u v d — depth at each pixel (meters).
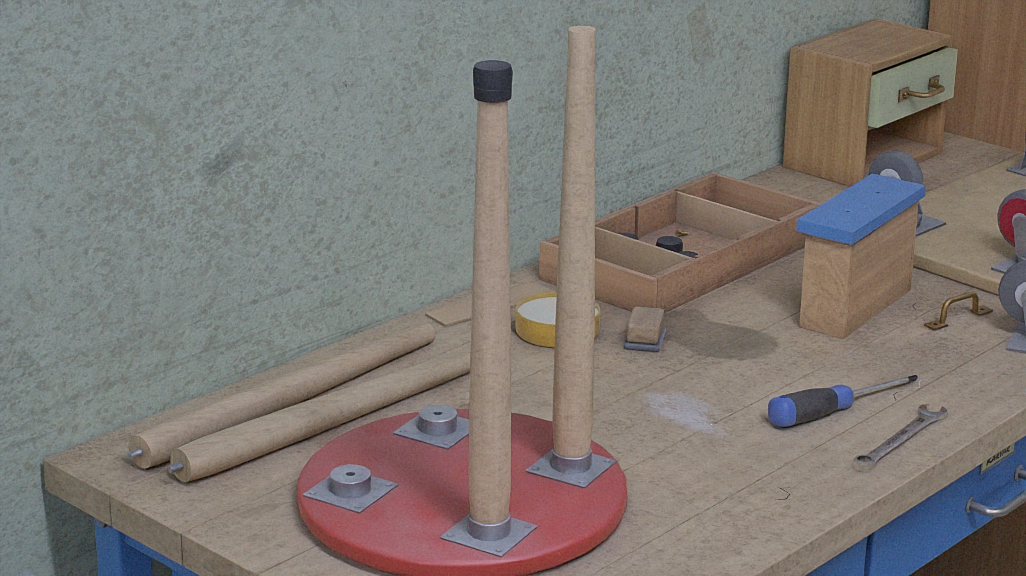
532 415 2.176
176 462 2.025
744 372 2.278
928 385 2.253
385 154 2.329
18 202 1.978
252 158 2.183
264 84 2.168
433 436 2.068
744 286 2.500
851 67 2.766
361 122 2.287
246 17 2.125
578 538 1.893
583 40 1.843
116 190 2.061
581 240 1.911
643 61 2.626
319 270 2.302
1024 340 2.357
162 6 2.042
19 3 1.918
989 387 2.250
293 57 2.187
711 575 1.883
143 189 2.086
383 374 2.264
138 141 2.065
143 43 2.037
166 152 2.095
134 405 2.155
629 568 1.893
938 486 2.105
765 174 2.863
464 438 2.069
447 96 2.378
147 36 2.038
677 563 1.902
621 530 1.957
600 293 2.450
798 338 2.363
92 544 2.164
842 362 2.305
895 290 2.456
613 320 2.403
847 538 1.994
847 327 2.363
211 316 2.201
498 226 1.770
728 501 2.011
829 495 2.024
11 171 1.962
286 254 2.258
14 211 1.977
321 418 2.114
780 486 2.040
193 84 2.097
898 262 2.444
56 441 2.091
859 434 2.144
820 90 2.810
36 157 1.979
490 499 1.863
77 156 2.015
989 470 2.261
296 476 2.047
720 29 2.728
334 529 1.900
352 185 2.304
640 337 2.321
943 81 2.873
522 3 2.429
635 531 1.955
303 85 2.209
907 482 2.054
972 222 2.648
